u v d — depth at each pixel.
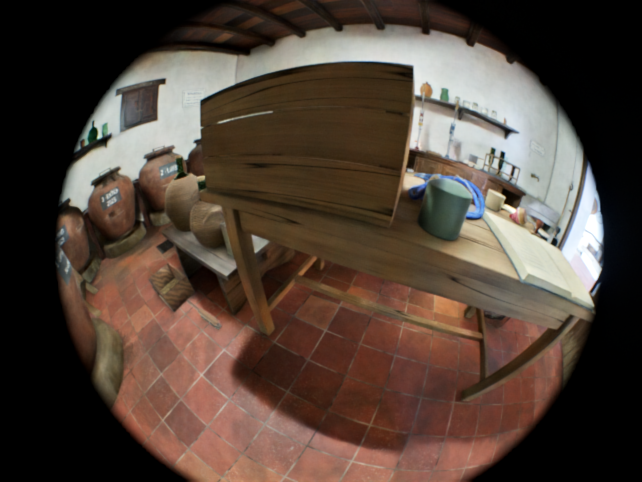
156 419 0.327
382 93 0.197
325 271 1.369
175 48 0.751
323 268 1.395
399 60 1.423
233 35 1.172
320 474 0.336
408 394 0.659
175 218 0.851
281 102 0.257
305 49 1.696
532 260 0.226
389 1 0.517
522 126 1.093
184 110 1.843
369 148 0.253
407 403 0.620
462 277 0.328
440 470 0.259
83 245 0.723
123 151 1.202
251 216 0.501
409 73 0.163
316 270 1.372
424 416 0.546
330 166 0.294
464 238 0.308
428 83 1.393
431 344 0.886
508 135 1.248
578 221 0.713
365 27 1.201
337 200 0.323
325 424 0.552
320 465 0.377
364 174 0.279
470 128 1.566
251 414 0.547
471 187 0.481
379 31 1.191
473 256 0.259
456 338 0.899
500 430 0.309
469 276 0.258
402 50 1.300
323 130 0.263
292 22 1.144
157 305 0.912
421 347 0.876
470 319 1.005
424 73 1.410
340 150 0.272
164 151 1.501
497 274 0.230
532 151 1.178
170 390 0.507
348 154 0.271
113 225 1.094
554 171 1.027
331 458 0.410
